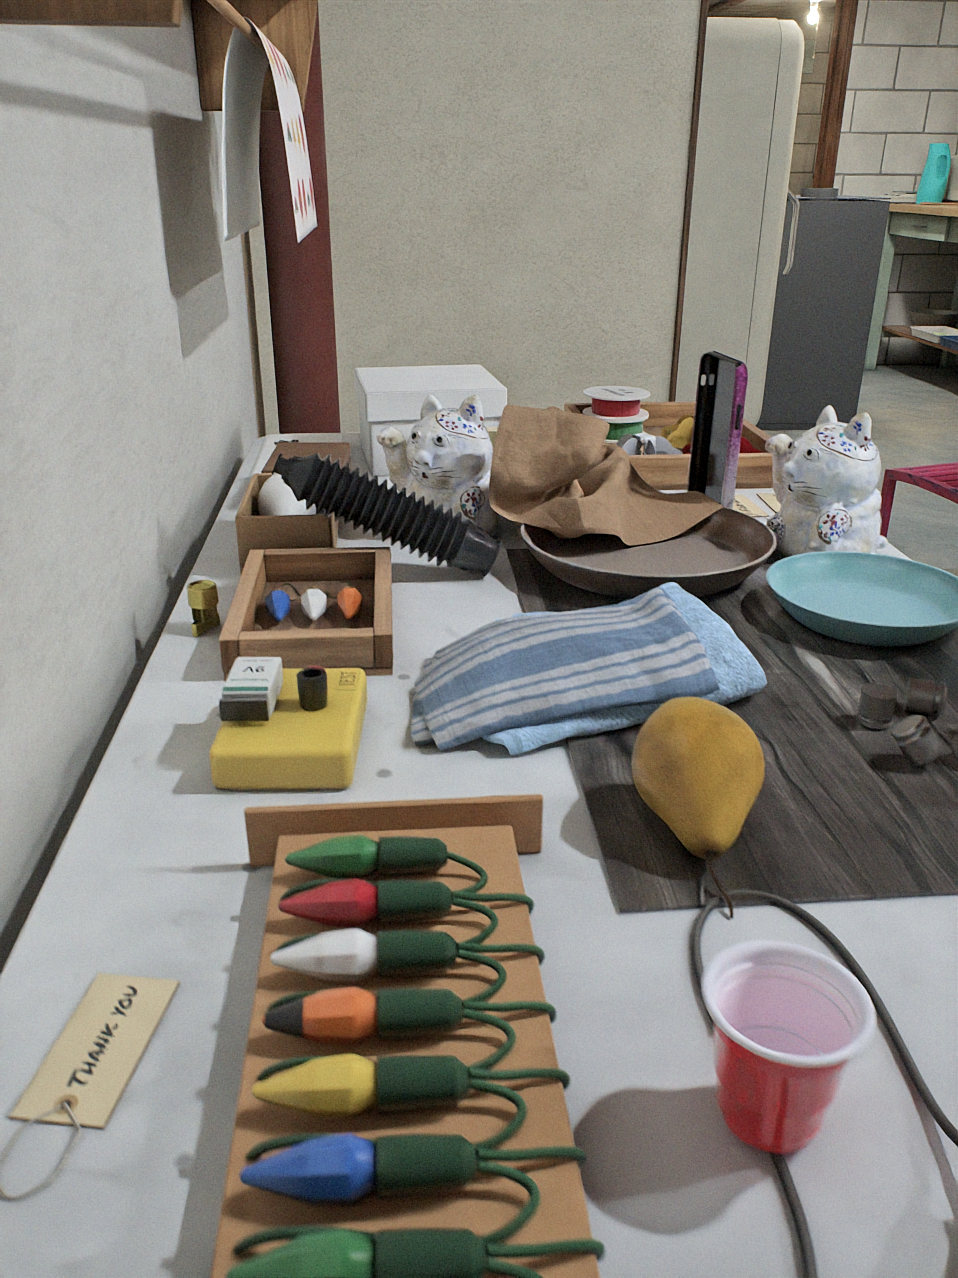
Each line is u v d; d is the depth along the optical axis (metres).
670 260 2.483
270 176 1.327
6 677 0.495
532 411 0.856
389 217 2.388
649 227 2.447
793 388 4.443
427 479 0.885
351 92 2.275
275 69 0.849
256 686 0.562
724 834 0.473
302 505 0.870
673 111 2.347
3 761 0.488
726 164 3.518
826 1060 0.313
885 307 5.878
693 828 0.473
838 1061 0.314
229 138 0.870
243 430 1.315
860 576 0.806
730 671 0.618
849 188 5.592
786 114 3.473
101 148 0.692
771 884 0.474
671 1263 0.313
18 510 0.518
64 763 0.576
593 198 2.410
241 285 1.338
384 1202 0.311
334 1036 0.358
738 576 0.775
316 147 1.324
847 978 0.345
